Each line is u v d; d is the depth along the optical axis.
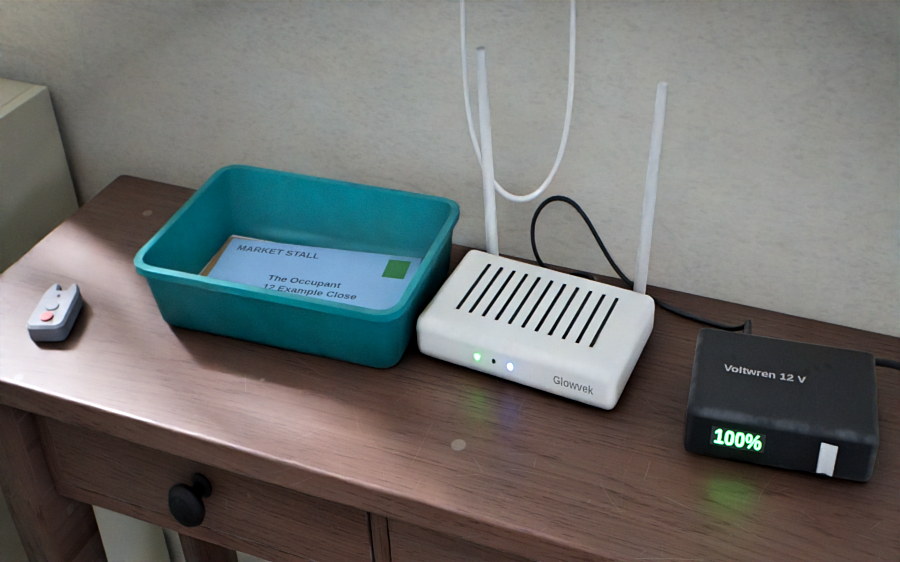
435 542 0.779
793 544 0.675
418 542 0.786
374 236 0.917
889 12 0.731
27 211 1.031
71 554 0.962
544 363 0.764
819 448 0.702
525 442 0.748
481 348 0.782
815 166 0.806
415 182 0.945
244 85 0.957
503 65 0.855
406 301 0.777
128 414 0.775
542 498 0.707
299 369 0.811
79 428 0.863
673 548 0.673
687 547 0.674
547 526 0.688
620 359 0.759
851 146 0.788
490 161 0.831
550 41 0.830
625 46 0.810
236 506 0.842
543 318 0.794
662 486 0.714
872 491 0.709
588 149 0.867
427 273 0.814
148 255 0.832
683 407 0.774
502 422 0.764
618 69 0.822
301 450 0.744
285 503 0.818
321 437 0.754
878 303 0.846
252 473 0.755
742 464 0.729
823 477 0.719
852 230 0.822
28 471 0.898
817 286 0.857
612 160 0.864
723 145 0.824
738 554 0.669
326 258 0.898
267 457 0.741
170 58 0.971
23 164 1.016
